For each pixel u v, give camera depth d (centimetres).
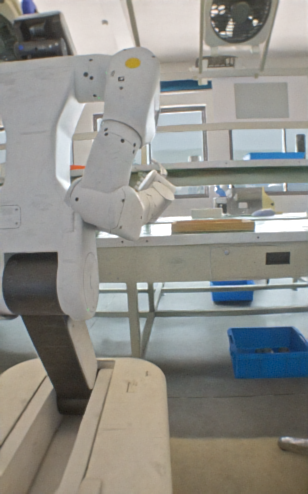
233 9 114.7
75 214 49.5
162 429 52.7
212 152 479.0
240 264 94.6
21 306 49.3
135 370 75.1
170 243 93.9
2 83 49.8
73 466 44.1
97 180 47.8
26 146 49.8
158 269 97.5
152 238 94.2
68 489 40.0
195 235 92.8
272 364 119.9
